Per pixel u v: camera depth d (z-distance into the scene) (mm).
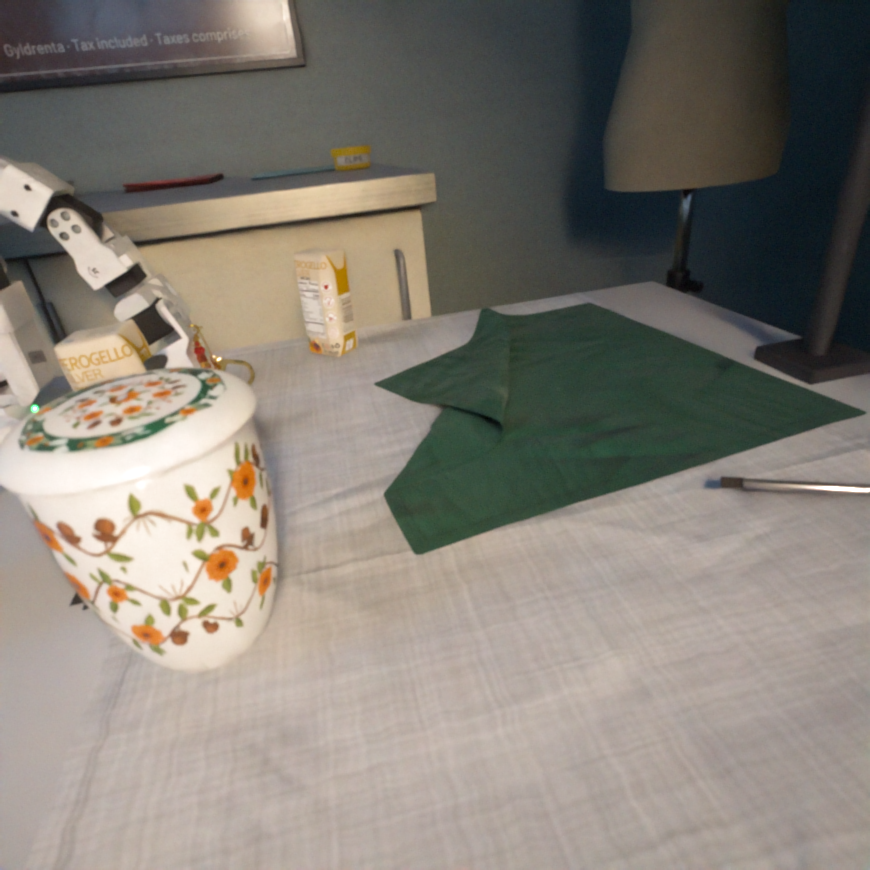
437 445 370
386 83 1166
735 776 177
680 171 910
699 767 181
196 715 217
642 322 569
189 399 198
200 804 187
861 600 235
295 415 450
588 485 324
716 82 857
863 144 362
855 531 271
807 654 215
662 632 230
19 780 202
